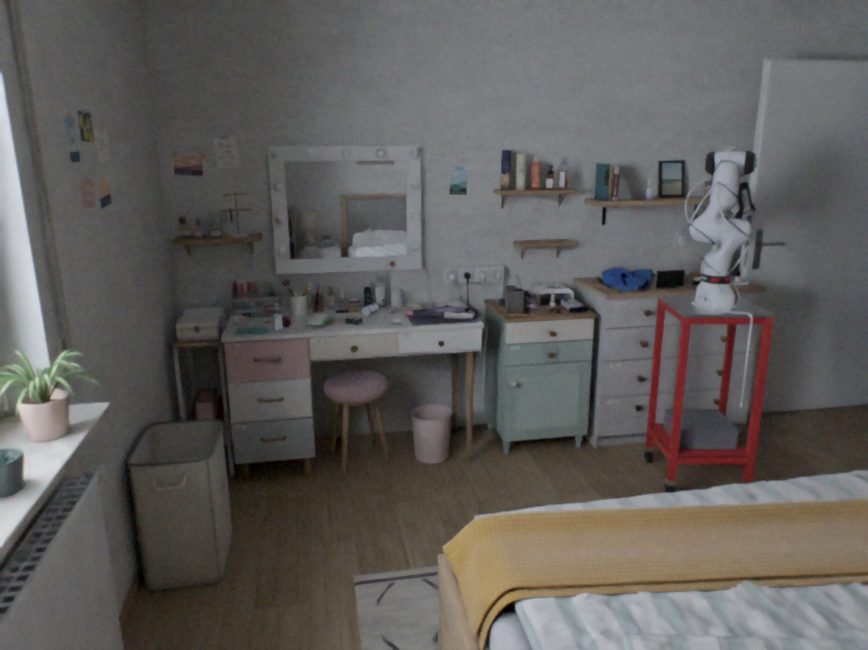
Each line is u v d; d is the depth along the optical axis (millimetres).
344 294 3555
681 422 3134
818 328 3934
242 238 3212
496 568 1651
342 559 2648
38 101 1804
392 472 3342
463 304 3573
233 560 2645
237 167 3292
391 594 2433
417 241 3507
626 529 1797
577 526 1805
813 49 3680
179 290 3394
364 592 2445
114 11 2590
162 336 3100
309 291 3517
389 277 3576
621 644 1413
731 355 3254
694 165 3729
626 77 3530
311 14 3176
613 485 3204
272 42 3176
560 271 3746
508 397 3401
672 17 3493
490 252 3643
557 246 3693
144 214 2887
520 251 3673
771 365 3941
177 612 2354
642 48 3506
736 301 3069
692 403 3605
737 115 3699
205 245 3360
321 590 2465
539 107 3487
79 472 1959
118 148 2544
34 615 1359
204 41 3122
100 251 2262
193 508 2402
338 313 3400
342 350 3114
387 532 2829
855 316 3960
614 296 3341
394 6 3233
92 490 1736
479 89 3408
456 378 3705
